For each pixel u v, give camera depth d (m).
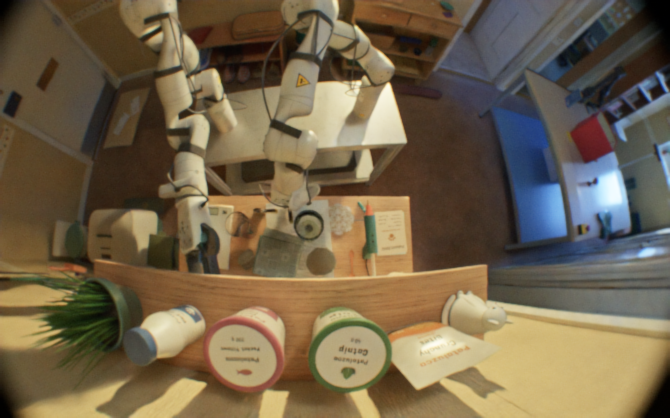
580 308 0.707
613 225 1.047
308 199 0.602
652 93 0.920
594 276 0.675
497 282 1.500
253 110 0.999
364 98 0.898
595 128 0.915
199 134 0.477
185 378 0.248
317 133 0.998
